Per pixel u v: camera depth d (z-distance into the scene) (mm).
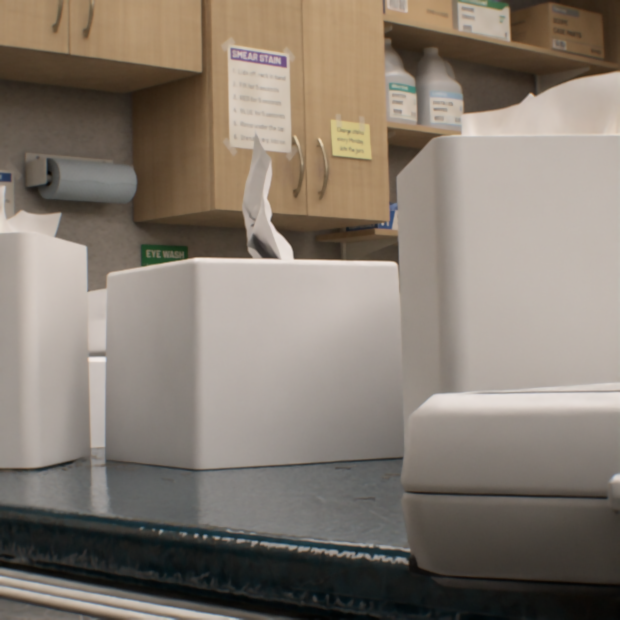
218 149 3577
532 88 4938
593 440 364
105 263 3738
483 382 558
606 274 563
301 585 511
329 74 3841
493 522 378
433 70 4361
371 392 937
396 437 944
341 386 927
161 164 3718
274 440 900
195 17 3548
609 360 562
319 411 917
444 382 562
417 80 4362
